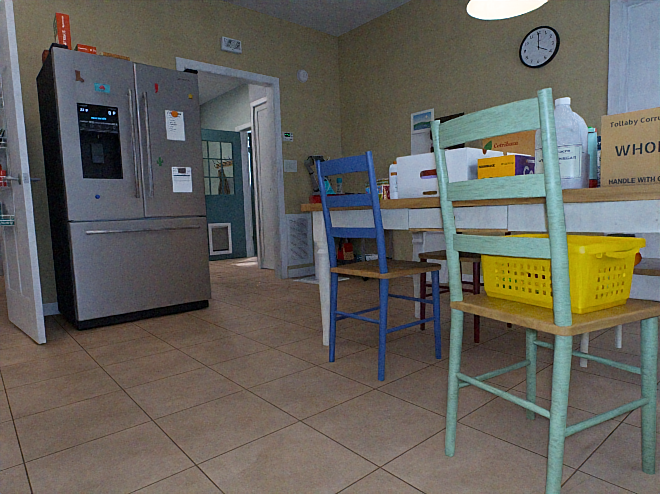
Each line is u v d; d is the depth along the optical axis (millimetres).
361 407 1574
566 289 923
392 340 2360
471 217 1581
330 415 1520
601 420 1025
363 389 1730
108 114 2773
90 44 3384
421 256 2469
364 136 4837
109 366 2101
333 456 1266
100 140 2872
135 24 3591
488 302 1181
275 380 1855
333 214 2168
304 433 1403
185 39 3869
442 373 1868
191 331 2684
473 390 1686
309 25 4693
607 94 3022
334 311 2039
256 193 5489
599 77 3050
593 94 3088
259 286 4244
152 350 2330
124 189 2860
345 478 1161
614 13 2937
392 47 4427
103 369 2063
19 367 2132
